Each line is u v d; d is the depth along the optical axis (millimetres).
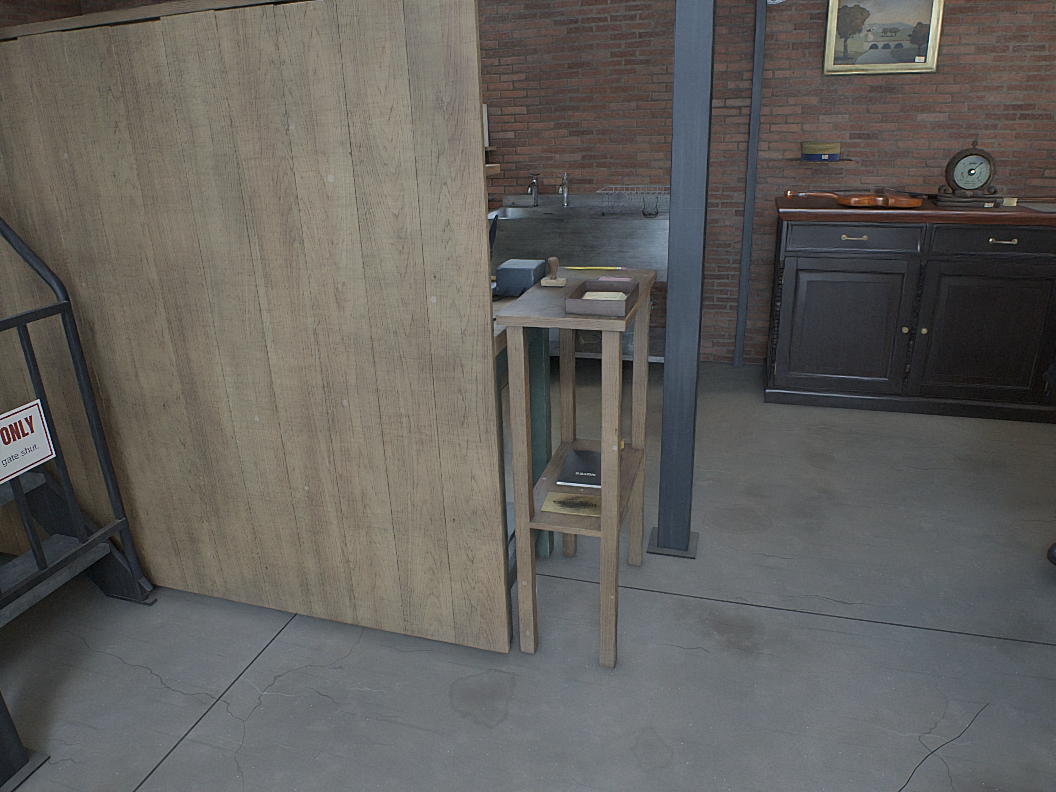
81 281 1894
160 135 1662
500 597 1849
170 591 2247
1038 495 2605
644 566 2298
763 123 3669
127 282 1848
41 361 2049
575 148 3991
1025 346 3134
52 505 2154
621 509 1826
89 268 1870
